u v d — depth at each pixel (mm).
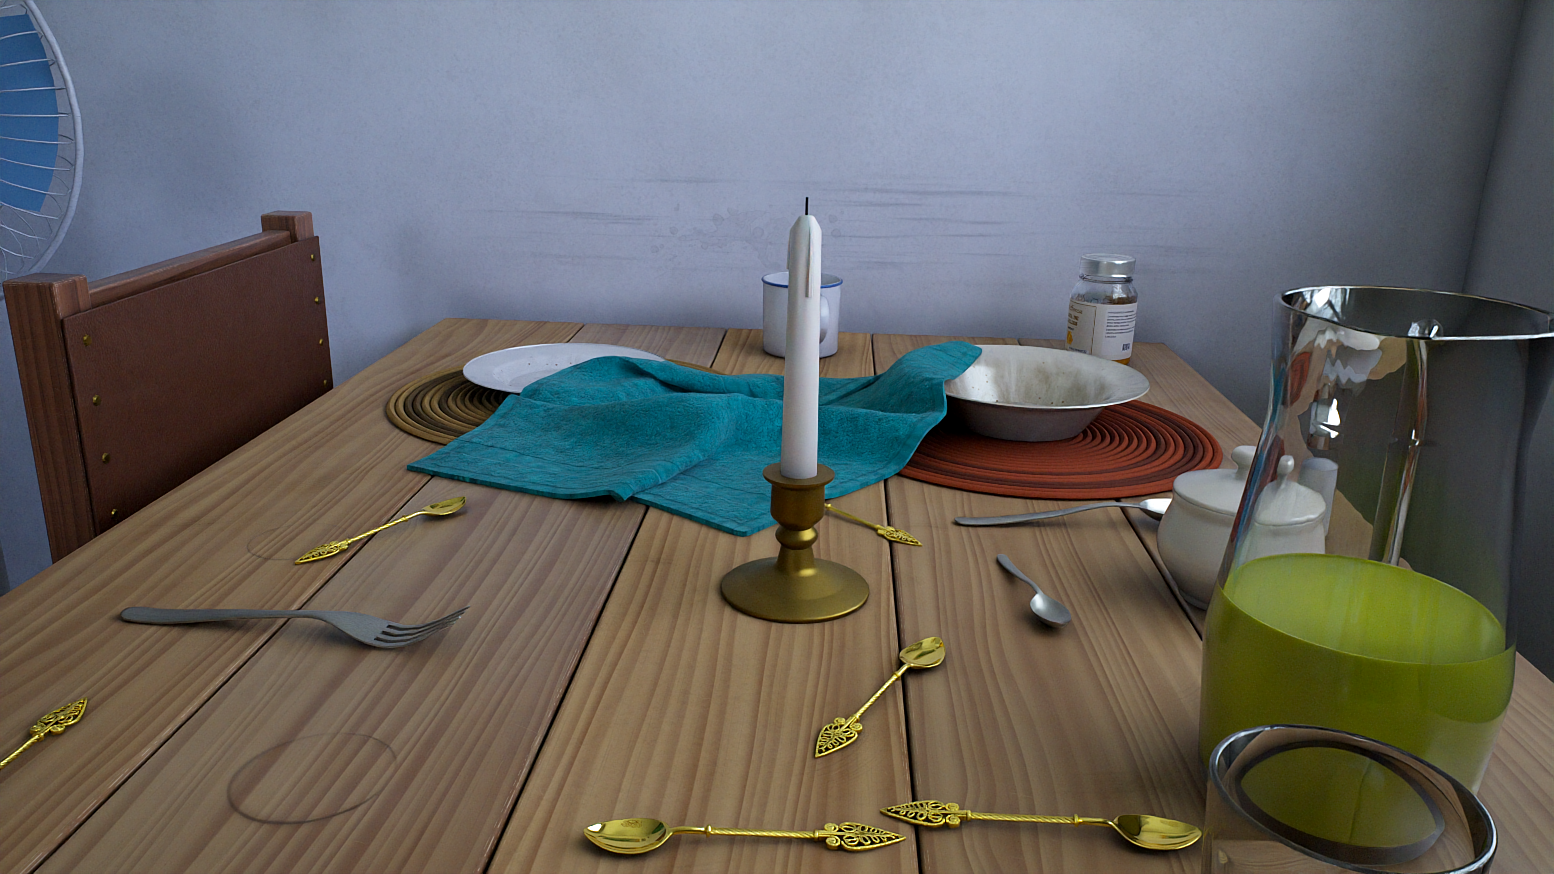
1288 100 1314
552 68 1349
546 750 538
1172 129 1330
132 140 1402
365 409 1042
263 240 1144
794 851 474
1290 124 1322
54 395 856
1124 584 727
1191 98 1319
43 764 523
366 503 826
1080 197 1358
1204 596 685
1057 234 1372
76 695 577
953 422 1031
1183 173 1344
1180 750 553
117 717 559
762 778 521
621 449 912
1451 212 1341
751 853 472
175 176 1411
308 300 1219
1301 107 1316
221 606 670
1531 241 1236
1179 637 662
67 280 845
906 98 1336
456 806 498
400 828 484
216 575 709
